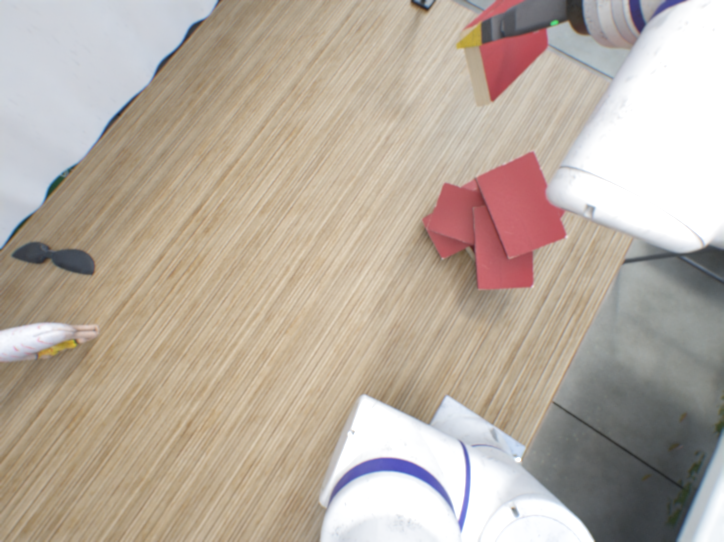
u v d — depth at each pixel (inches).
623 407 53.42
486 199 23.15
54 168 29.53
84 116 29.05
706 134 6.15
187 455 25.67
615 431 52.73
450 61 32.54
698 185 6.39
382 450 14.66
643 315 56.27
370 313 27.77
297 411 26.28
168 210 29.57
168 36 31.57
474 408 26.31
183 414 26.25
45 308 27.89
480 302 27.94
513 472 17.23
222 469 25.48
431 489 12.81
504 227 23.12
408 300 27.98
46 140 27.31
